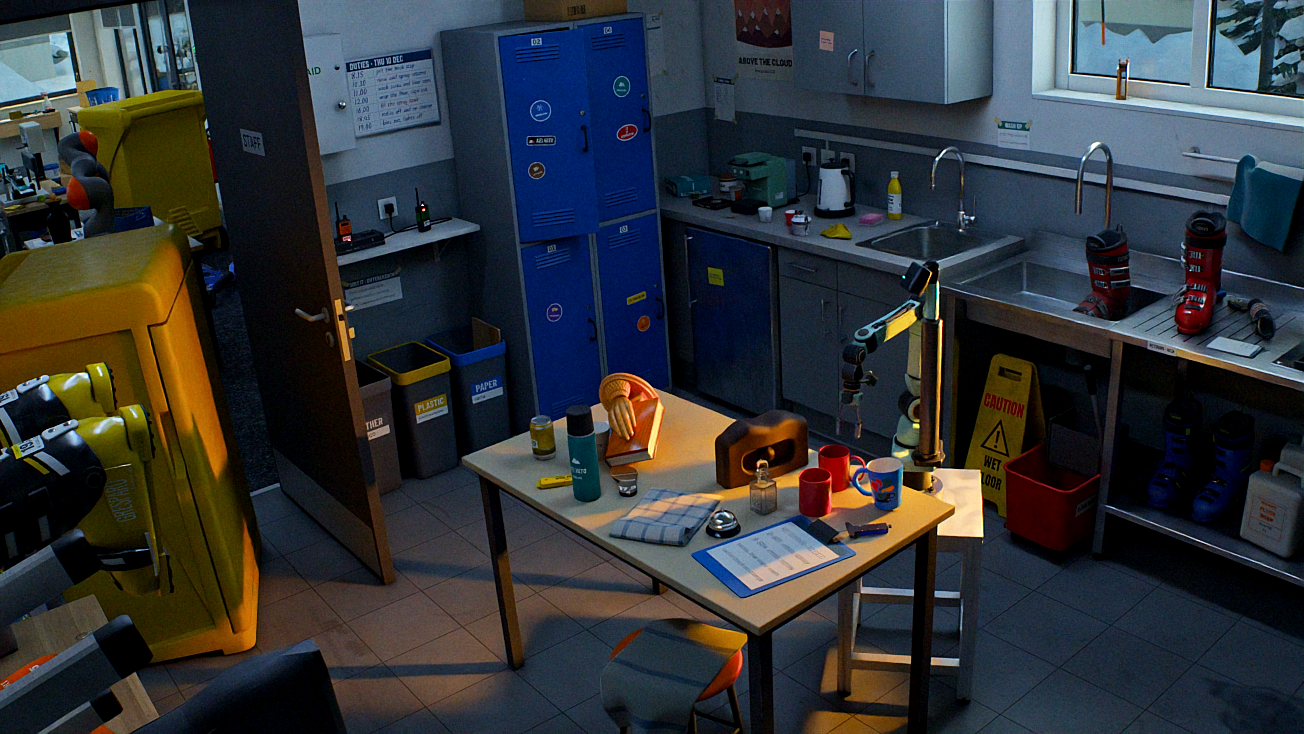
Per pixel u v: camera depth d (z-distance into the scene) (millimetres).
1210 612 3395
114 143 7827
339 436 3853
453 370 4732
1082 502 3695
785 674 3323
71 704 826
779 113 5214
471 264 4940
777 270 4679
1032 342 4355
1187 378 3832
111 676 842
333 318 3569
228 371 6121
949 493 3131
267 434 5266
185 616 3513
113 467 1148
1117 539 3859
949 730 3019
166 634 3514
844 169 4700
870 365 4400
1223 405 3817
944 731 3017
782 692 3244
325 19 4284
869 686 3235
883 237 4422
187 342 3460
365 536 3944
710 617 3635
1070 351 3961
